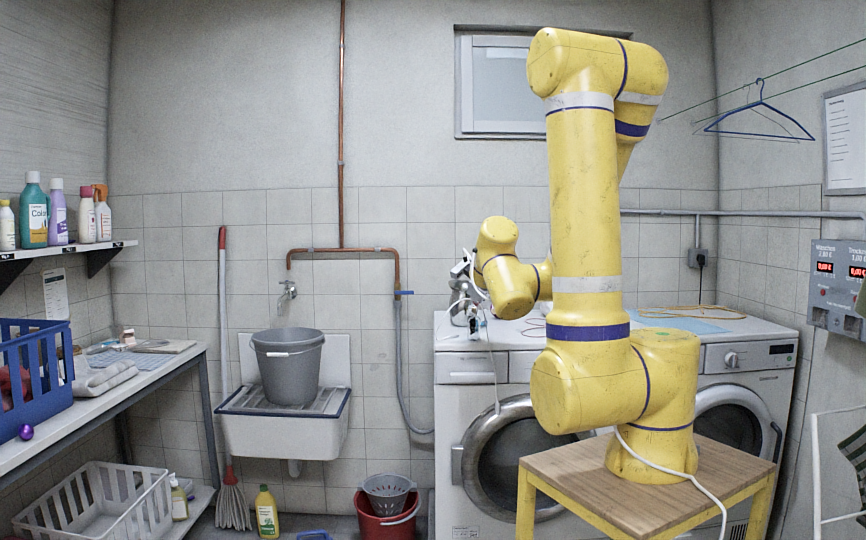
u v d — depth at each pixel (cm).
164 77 217.3
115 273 224.6
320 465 233.4
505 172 222.6
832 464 141.8
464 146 221.5
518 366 160.2
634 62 93.7
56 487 164.3
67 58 183.6
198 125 219.5
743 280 203.6
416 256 225.0
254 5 214.8
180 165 221.1
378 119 220.2
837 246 133.0
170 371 187.4
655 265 226.1
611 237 92.3
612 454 103.0
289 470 216.4
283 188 222.5
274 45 216.7
